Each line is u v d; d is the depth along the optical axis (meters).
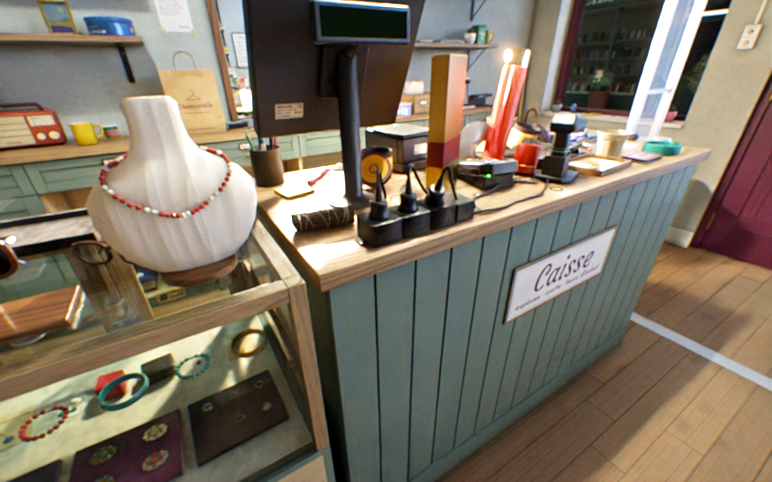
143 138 0.417
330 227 0.659
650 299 1.903
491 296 0.825
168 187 0.425
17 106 1.458
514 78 0.919
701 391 1.362
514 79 0.919
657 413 1.281
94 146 1.508
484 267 0.759
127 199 0.411
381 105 0.799
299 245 0.593
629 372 1.455
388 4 0.577
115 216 0.414
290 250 0.624
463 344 0.846
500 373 1.033
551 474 1.097
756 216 2.126
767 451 1.146
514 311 0.906
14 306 0.432
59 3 1.428
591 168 0.959
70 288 0.466
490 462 1.135
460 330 0.812
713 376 1.426
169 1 1.680
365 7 0.555
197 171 0.444
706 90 2.134
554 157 0.864
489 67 2.903
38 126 1.488
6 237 0.373
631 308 1.491
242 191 0.487
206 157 0.460
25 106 1.472
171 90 1.626
